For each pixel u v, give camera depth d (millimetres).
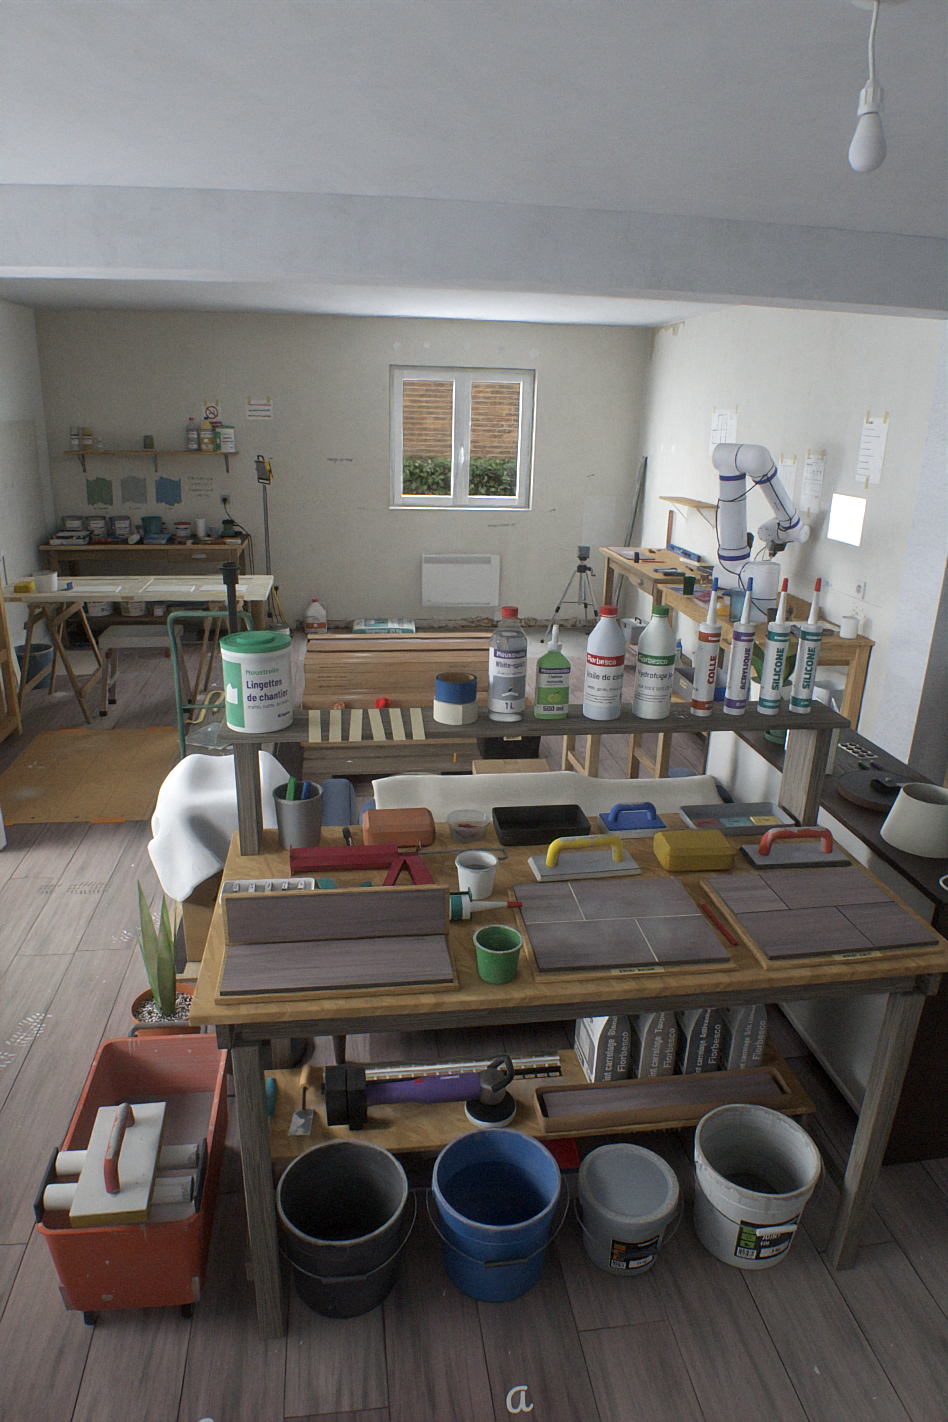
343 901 1624
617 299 5392
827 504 4525
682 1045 2244
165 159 2467
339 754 4477
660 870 1980
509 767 3037
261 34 1604
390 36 1609
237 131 2206
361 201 2892
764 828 2147
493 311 6280
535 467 7393
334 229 2909
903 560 3906
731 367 5602
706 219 3055
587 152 2331
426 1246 1998
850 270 3178
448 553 7531
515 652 1935
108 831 3915
